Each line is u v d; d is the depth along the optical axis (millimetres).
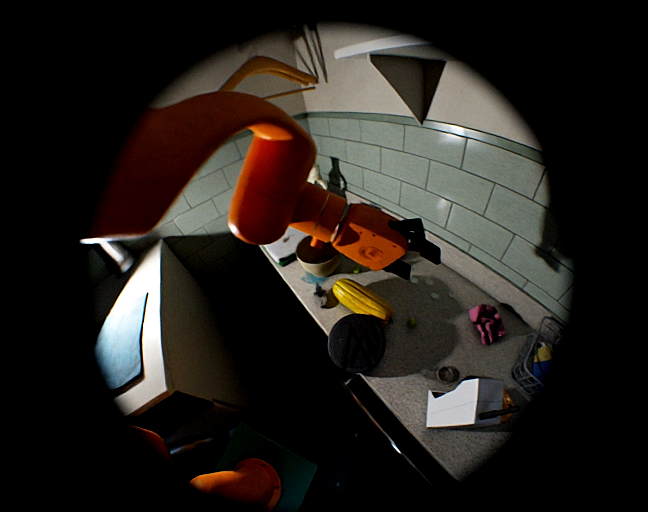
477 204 469
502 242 456
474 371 427
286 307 1592
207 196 805
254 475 278
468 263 579
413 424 381
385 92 492
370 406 1137
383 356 502
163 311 482
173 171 87
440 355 475
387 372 473
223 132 101
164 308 498
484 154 380
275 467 332
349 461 927
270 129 144
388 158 641
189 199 762
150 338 408
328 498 803
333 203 275
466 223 530
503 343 453
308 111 831
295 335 1549
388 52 262
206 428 494
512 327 474
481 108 323
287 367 1102
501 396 200
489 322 476
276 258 757
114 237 82
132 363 358
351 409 1142
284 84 708
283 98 746
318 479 875
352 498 789
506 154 335
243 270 1152
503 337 463
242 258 1103
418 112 434
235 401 569
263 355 1466
